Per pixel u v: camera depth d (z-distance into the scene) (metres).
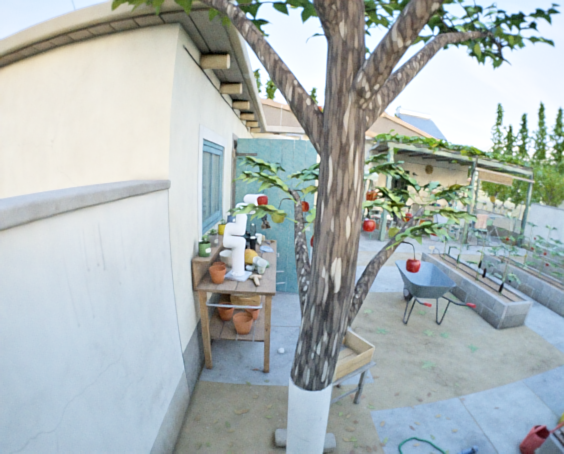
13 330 0.401
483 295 3.049
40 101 1.176
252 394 1.871
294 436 0.848
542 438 1.072
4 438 0.294
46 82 1.148
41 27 0.922
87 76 1.172
